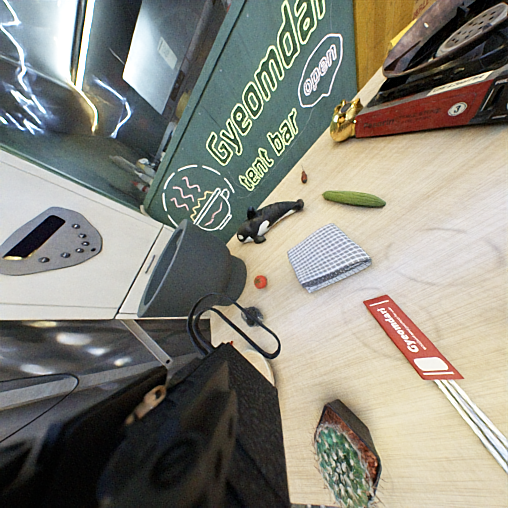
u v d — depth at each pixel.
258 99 0.884
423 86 0.281
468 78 0.233
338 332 0.288
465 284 0.202
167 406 0.055
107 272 0.578
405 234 0.272
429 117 0.289
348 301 0.296
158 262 0.579
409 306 0.232
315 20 0.735
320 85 0.936
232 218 1.463
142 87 1.820
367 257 0.257
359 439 0.185
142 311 0.346
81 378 0.578
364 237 0.323
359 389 0.236
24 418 1.008
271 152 1.132
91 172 1.463
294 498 0.241
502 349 0.166
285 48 0.769
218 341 0.559
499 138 0.233
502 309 0.176
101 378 0.614
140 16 1.498
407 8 0.817
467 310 0.193
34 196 0.484
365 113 0.370
